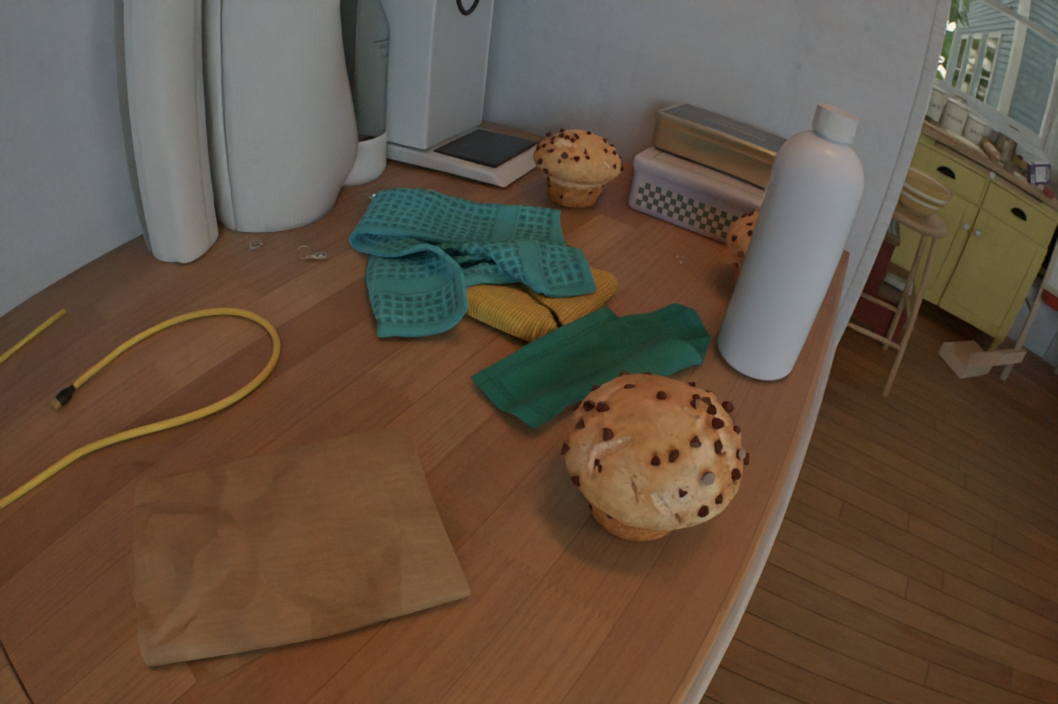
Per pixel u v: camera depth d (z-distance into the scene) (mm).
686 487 244
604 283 457
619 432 256
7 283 356
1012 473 1595
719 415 270
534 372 373
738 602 327
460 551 275
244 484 260
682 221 583
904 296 1916
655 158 579
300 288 434
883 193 571
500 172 614
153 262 445
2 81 268
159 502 241
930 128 1913
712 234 572
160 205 410
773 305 363
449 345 400
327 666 215
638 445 250
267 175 464
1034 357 2315
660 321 448
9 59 264
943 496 1502
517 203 590
